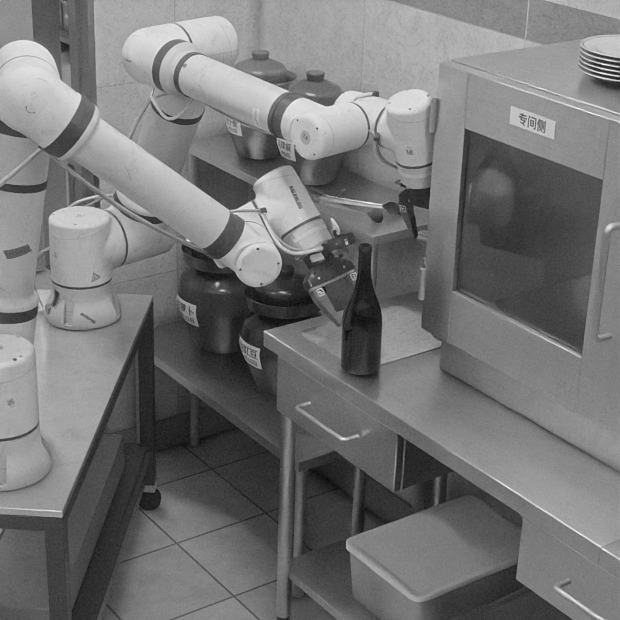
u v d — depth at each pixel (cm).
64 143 269.1
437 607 337.4
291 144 366.2
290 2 392.8
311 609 367.7
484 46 331.0
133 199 280.4
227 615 364.4
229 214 287.3
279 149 372.4
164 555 388.9
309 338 321.3
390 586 344.8
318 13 383.0
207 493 419.5
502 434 282.2
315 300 301.0
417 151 289.6
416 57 352.5
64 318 362.5
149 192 278.2
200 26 329.2
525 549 264.1
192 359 405.5
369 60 368.7
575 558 252.9
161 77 314.9
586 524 252.2
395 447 292.4
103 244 358.2
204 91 307.8
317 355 313.7
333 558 355.4
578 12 304.0
